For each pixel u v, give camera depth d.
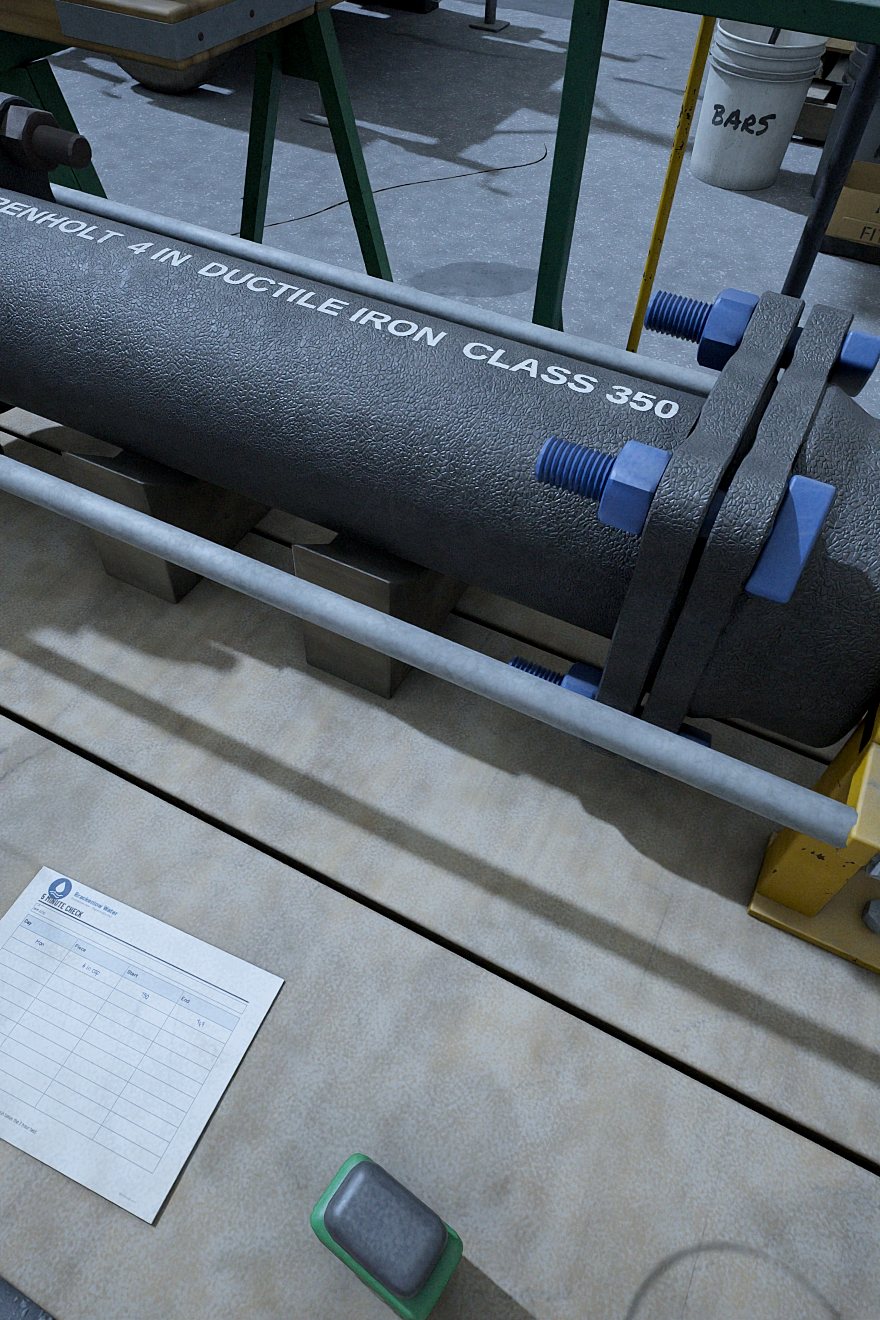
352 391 0.394
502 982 0.402
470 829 0.453
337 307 0.414
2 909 0.416
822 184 0.951
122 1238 0.334
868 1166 0.366
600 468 0.318
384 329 0.403
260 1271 0.328
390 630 0.352
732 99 2.366
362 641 0.359
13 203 0.475
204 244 0.578
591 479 0.319
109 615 0.542
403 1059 0.379
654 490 0.305
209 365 0.416
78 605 0.546
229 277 0.429
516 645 0.537
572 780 0.475
